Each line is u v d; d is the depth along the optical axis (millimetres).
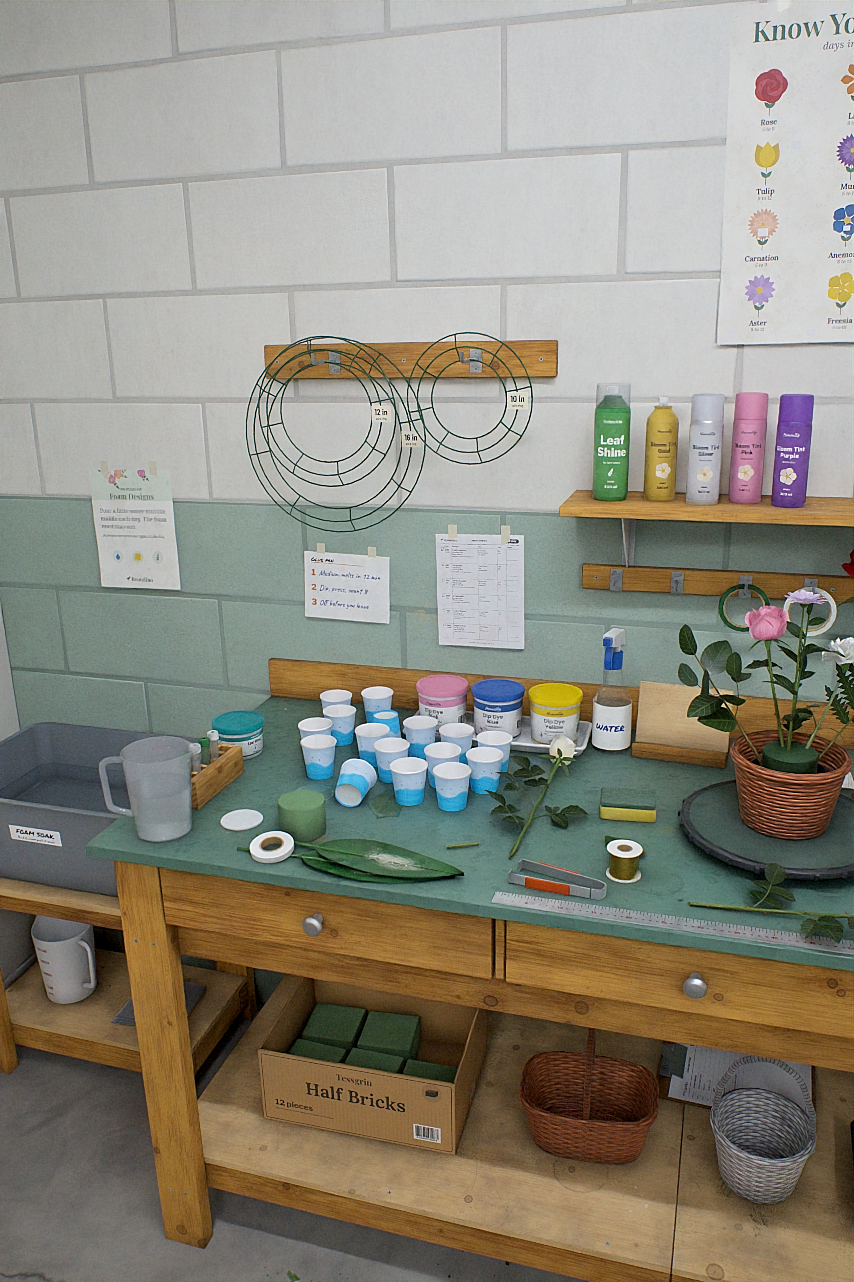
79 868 2128
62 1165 2132
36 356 2264
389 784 1860
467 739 1909
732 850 1536
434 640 2184
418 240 1939
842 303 1748
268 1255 1914
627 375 1901
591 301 1880
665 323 1853
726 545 1942
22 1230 1974
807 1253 1668
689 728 1949
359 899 1559
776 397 1835
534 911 1446
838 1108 1981
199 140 2007
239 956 1723
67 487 2343
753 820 1583
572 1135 1844
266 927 1631
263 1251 1922
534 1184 1824
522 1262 1746
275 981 2609
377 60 1863
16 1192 2064
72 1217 2003
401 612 2189
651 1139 1919
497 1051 2167
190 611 2345
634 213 1812
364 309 2012
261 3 1892
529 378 1874
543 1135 1872
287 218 2003
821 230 1725
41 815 2106
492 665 2162
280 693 2314
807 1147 1734
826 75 1657
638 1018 1525
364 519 2148
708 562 1961
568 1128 1838
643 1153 1887
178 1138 1851
